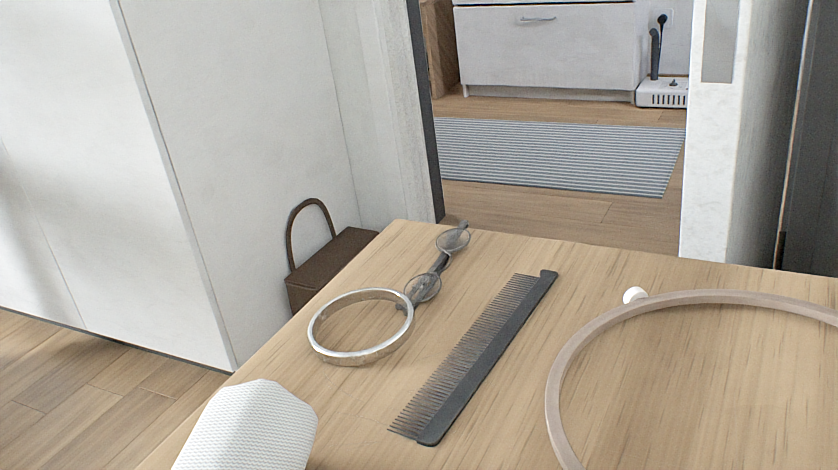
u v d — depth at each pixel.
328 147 1.782
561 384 0.370
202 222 1.429
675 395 0.362
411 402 0.382
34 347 1.912
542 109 3.042
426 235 0.544
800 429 0.333
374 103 1.735
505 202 2.317
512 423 0.359
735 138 0.544
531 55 3.039
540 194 2.336
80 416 1.635
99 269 1.618
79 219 1.553
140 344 1.702
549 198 2.302
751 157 0.661
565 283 0.463
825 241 1.402
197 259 1.431
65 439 1.572
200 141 1.396
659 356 0.390
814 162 1.328
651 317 0.421
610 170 2.420
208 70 1.392
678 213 2.112
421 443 0.353
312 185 1.742
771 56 0.696
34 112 1.433
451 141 2.838
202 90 1.384
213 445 0.298
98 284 1.654
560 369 0.375
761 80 0.638
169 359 1.787
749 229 0.765
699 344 0.394
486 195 2.379
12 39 1.349
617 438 0.342
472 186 2.455
